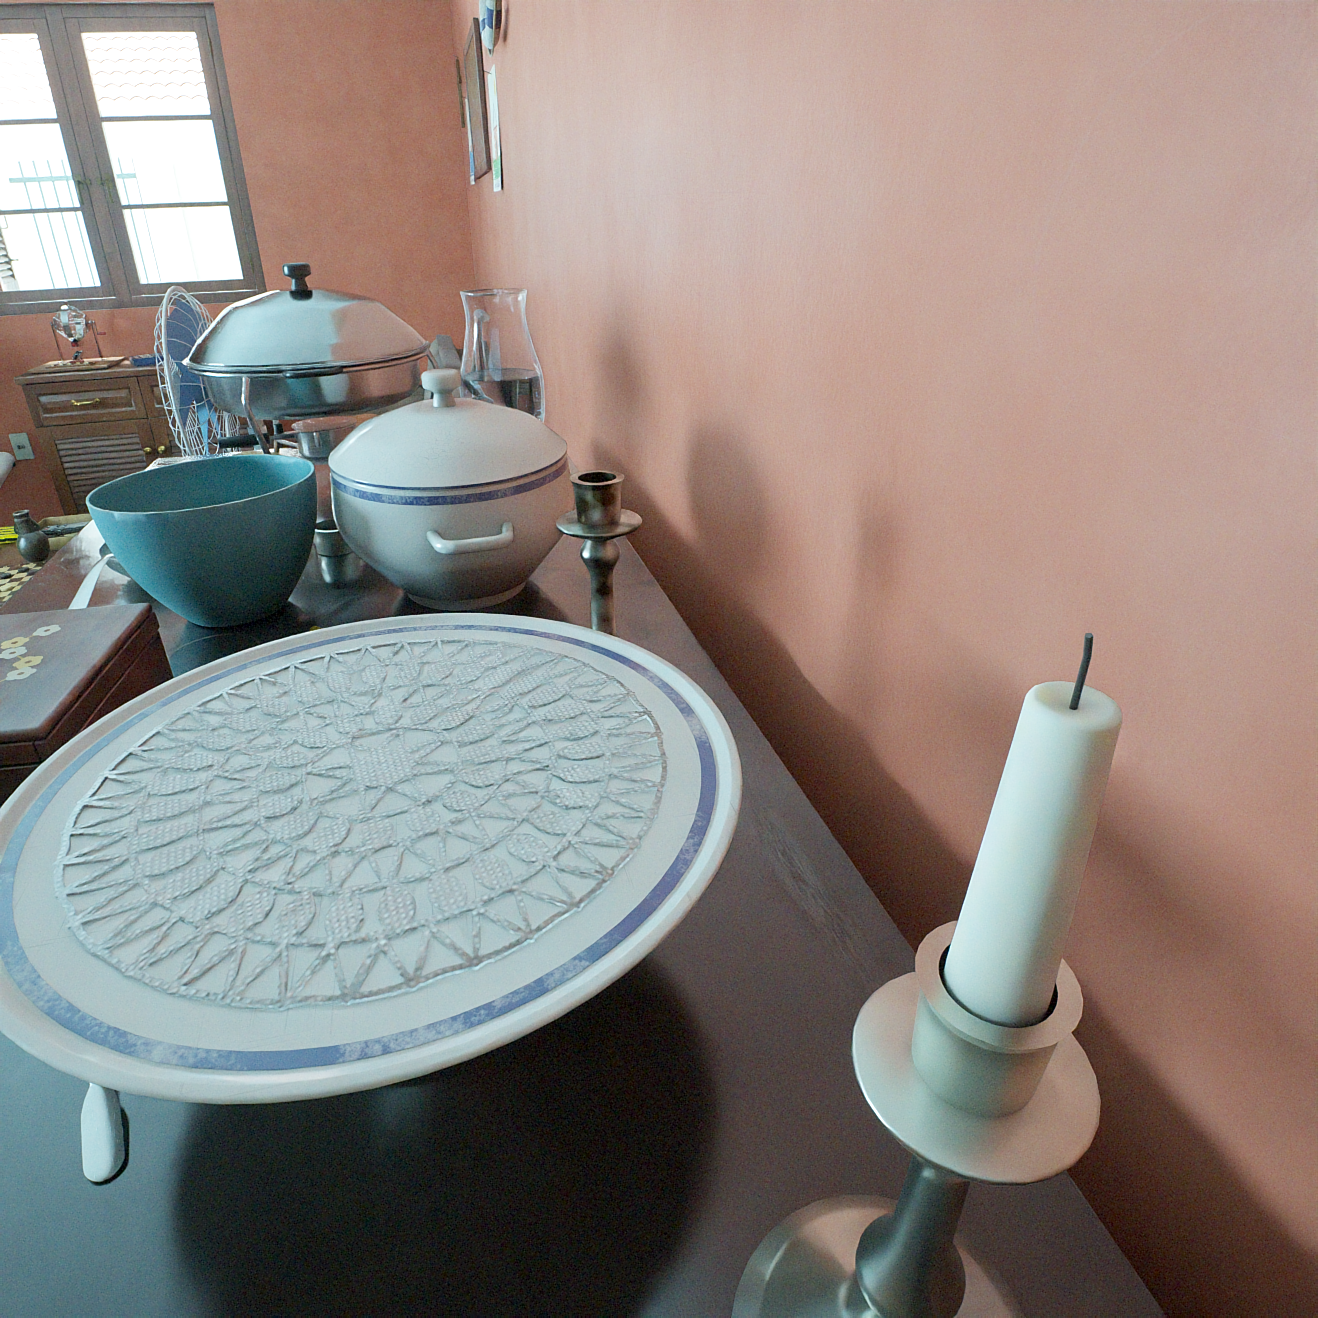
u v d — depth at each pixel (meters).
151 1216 0.283
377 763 0.338
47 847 0.294
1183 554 0.303
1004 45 0.352
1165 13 0.274
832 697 0.622
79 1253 0.271
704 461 0.846
